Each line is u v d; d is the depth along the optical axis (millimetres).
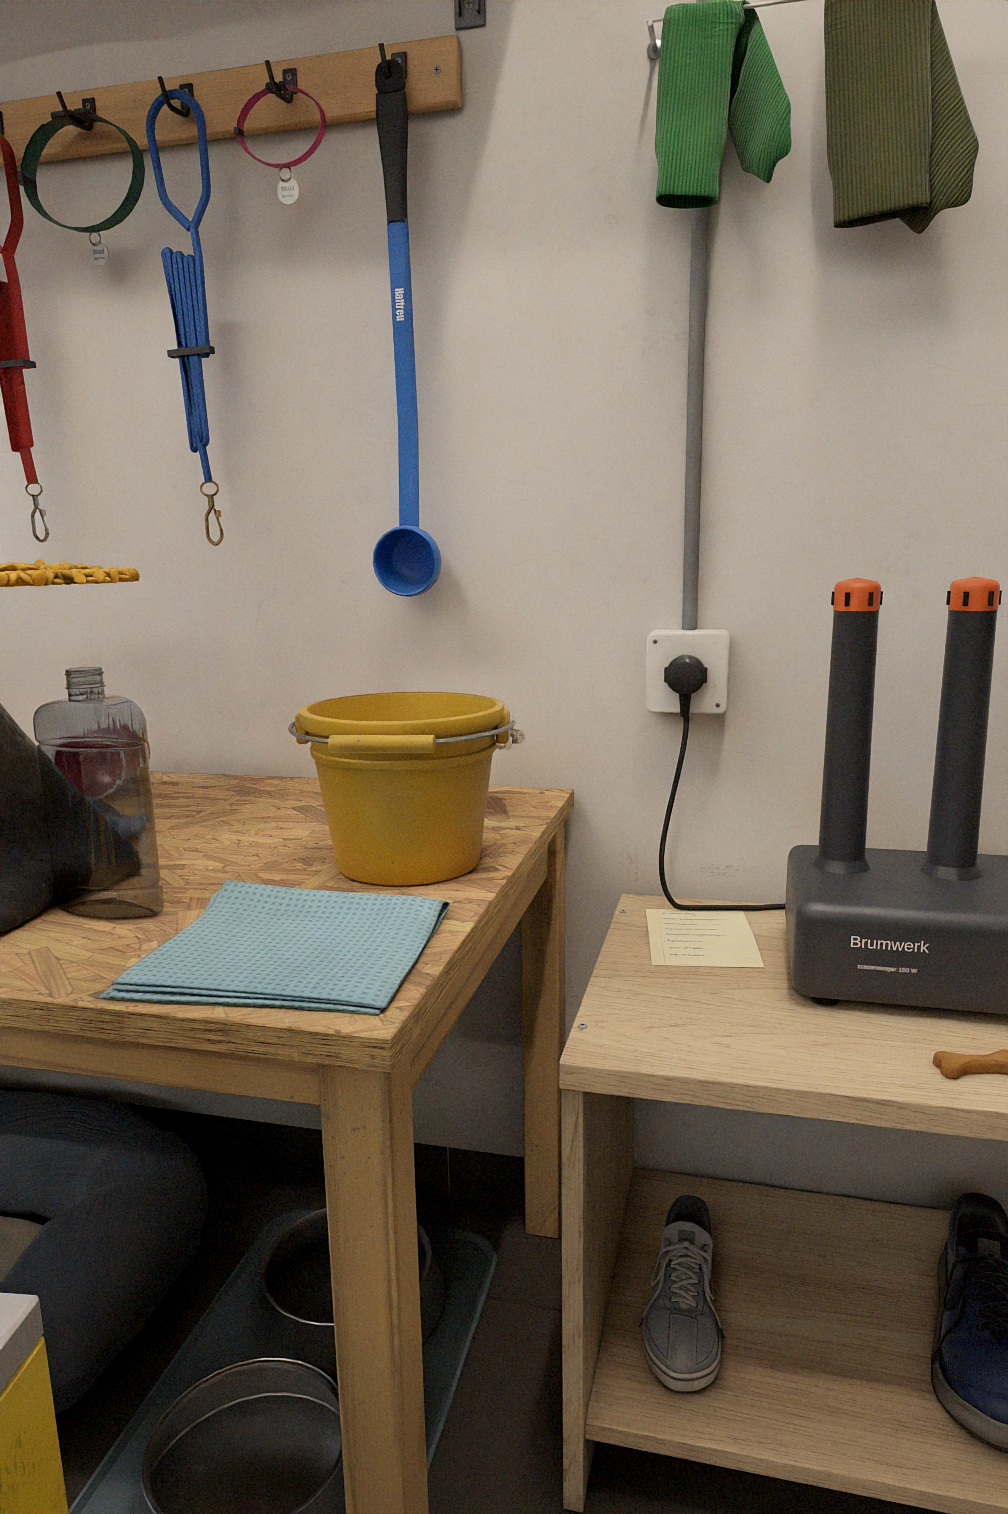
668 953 944
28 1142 1179
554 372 1025
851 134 858
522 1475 887
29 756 756
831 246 938
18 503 1213
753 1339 925
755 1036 784
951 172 848
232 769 1220
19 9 1080
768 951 949
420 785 763
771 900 1089
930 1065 736
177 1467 894
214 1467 893
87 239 1118
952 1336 871
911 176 852
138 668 1222
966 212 906
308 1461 898
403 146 965
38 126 1082
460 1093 1240
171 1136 1186
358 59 986
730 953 941
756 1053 757
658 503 1028
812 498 990
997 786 1006
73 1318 924
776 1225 1079
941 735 854
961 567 971
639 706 1079
